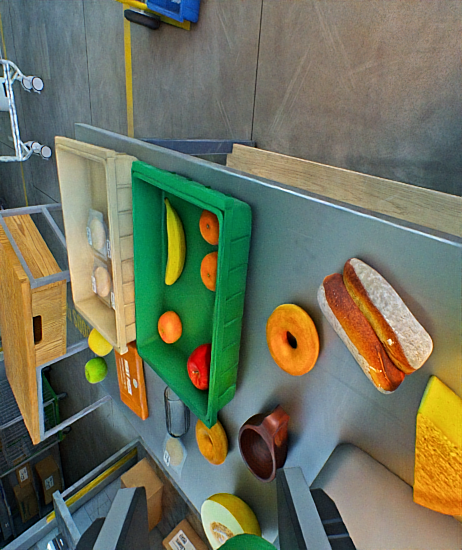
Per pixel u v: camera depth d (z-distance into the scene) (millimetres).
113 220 756
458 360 401
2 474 4809
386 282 424
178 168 700
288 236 539
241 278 596
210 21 1637
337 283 457
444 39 1017
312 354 517
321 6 1253
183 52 1810
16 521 5615
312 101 1353
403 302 416
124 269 815
